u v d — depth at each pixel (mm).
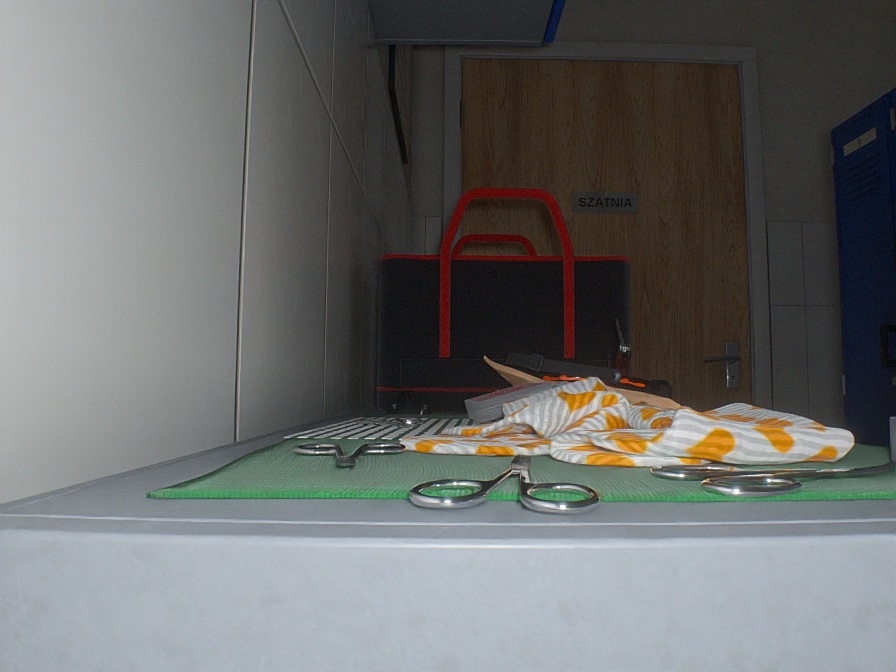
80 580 131
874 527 140
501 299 761
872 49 2095
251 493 176
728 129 2071
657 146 2065
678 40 2092
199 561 132
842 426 1987
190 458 274
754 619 131
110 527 138
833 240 2034
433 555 132
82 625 130
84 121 199
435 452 285
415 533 138
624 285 771
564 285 757
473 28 984
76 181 195
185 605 131
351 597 131
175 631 130
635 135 2067
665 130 2069
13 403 167
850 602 131
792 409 1990
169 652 130
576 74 2083
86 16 197
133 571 131
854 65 2090
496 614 131
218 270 322
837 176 2009
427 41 1023
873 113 1822
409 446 298
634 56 2076
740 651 131
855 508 163
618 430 263
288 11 451
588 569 132
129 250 230
